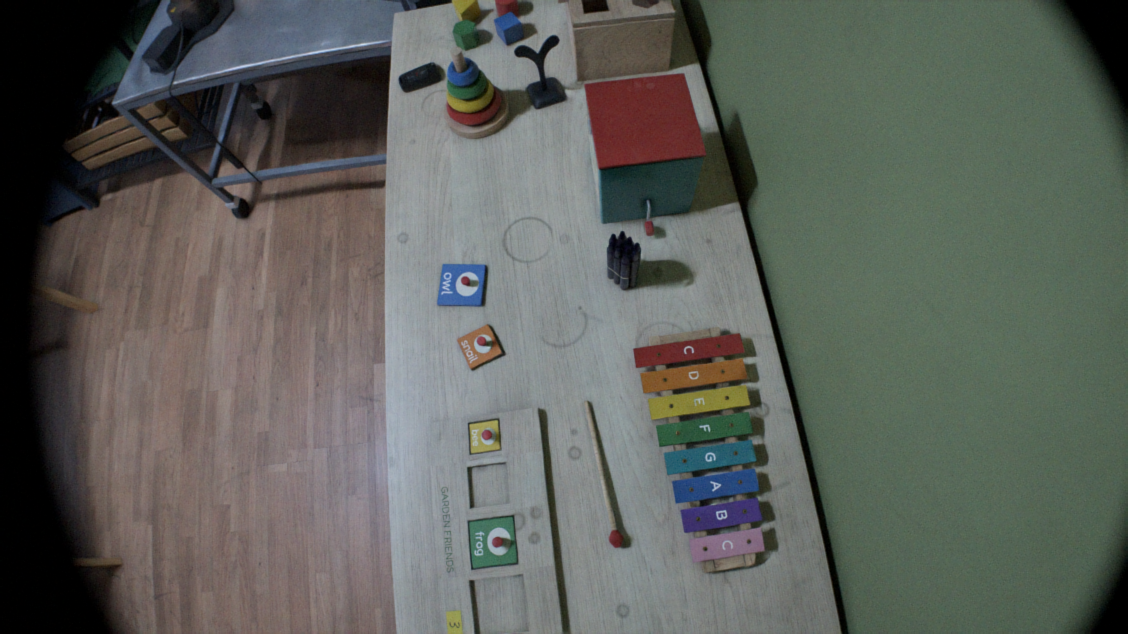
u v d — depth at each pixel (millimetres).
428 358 706
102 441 1421
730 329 708
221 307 1551
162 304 1563
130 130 1466
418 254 757
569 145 810
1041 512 287
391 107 847
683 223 761
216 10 1116
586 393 685
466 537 622
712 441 661
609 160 630
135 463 1399
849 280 509
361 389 1456
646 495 643
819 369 610
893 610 486
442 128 828
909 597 455
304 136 1751
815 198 555
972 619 360
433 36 898
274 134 1761
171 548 1320
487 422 665
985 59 281
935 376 389
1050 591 277
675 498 619
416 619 603
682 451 636
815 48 493
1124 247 210
